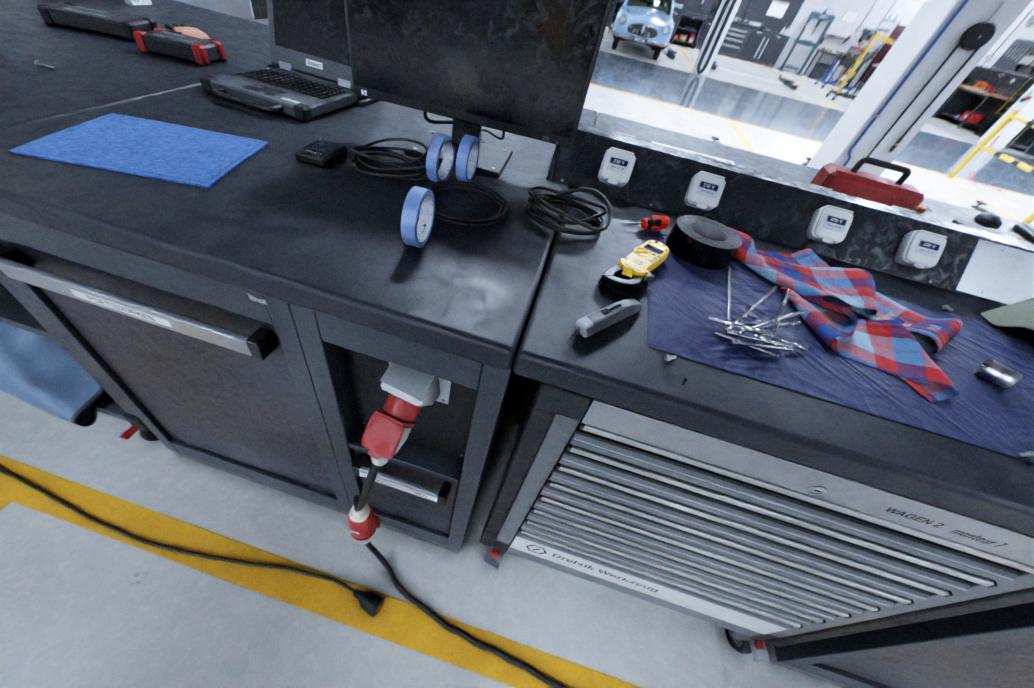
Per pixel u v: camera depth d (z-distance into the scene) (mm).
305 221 663
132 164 690
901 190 1031
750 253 805
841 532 656
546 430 677
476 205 808
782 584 840
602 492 765
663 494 716
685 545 823
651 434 605
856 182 1045
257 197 690
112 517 1172
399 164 811
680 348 589
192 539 1167
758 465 589
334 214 693
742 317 618
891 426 548
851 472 517
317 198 722
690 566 903
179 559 1127
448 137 797
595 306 630
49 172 639
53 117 778
